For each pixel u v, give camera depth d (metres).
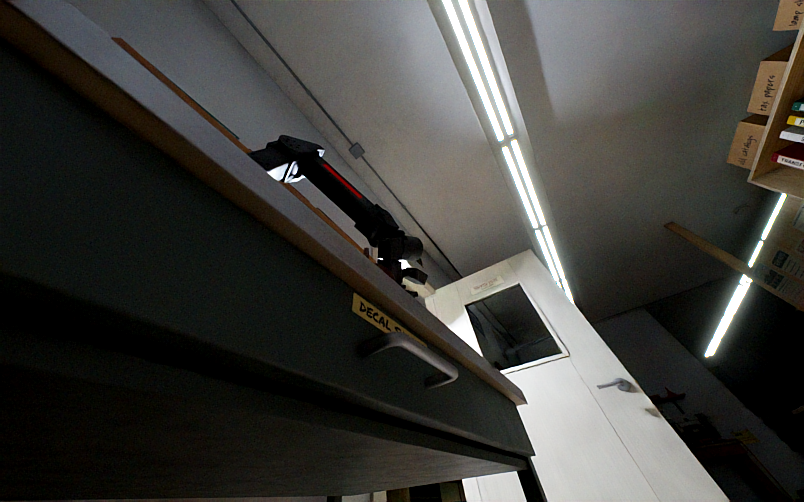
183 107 0.136
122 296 0.087
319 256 0.192
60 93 0.103
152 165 0.120
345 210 0.550
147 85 0.124
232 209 0.147
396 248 0.499
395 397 0.186
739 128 1.462
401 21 1.564
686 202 2.716
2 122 0.084
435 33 1.614
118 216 0.098
